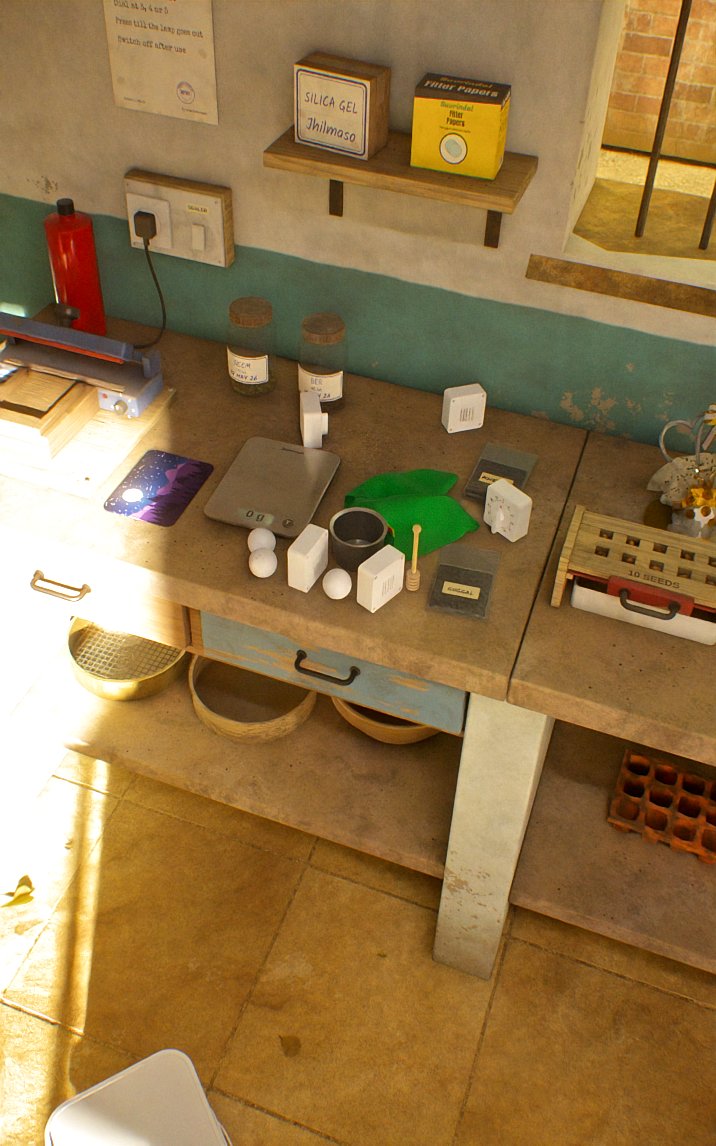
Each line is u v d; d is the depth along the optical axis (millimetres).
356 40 1605
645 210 1723
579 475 1771
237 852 2198
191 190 1818
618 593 1455
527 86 1560
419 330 1871
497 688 1447
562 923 2112
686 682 1437
